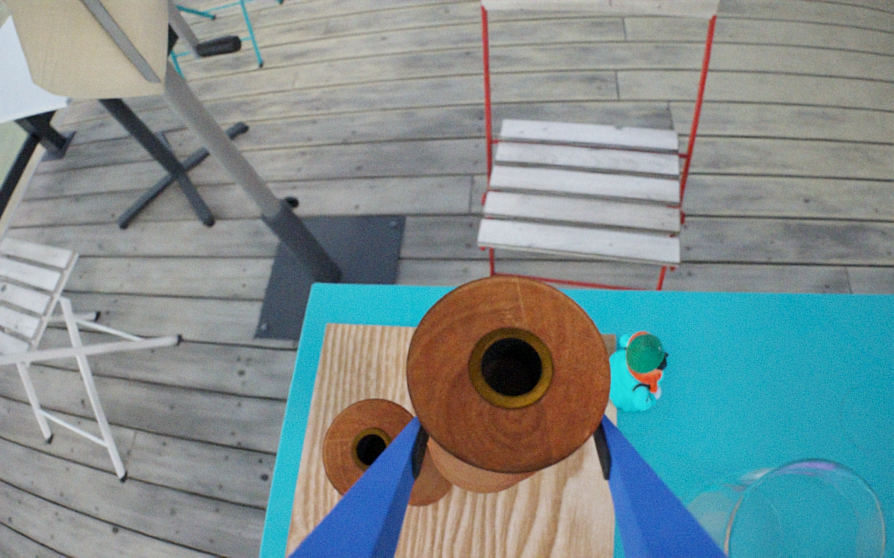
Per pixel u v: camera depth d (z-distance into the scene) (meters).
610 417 0.476
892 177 1.269
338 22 2.027
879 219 1.227
